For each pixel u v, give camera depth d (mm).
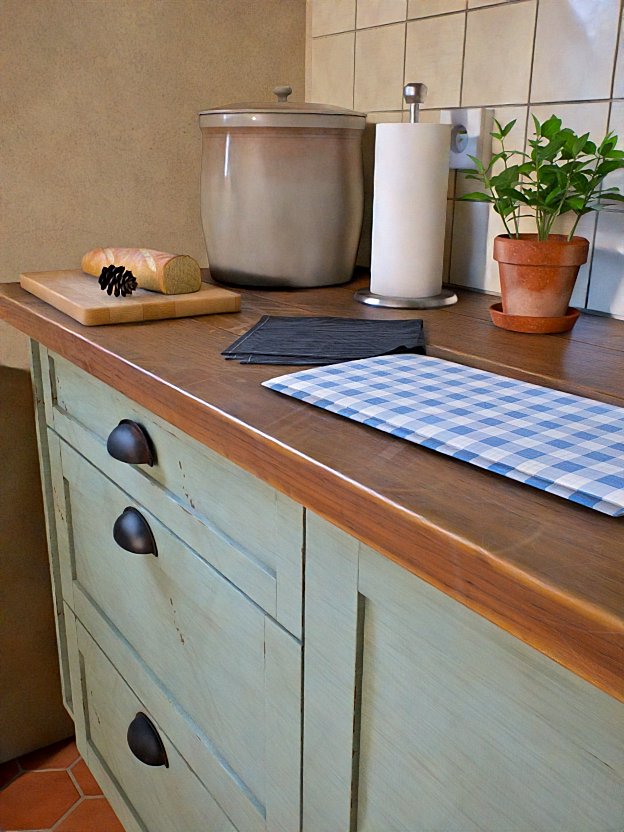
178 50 1365
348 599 620
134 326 969
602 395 711
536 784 496
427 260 1098
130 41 1317
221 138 1198
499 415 612
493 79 1141
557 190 906
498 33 1120
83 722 1354
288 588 695
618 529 456
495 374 730
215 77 1414
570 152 866
